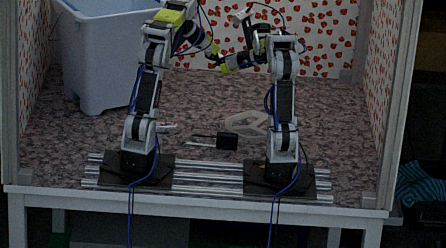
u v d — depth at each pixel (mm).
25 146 3412
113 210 3242
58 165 3321
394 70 3055
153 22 3235
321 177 3360
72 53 3615
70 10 3501
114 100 3640
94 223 3730
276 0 3895
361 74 3965
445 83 4309
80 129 3536
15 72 3051
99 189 3214
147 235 3687
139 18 3549
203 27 3943
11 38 3008
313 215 3237
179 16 3272
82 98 3624
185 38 3436
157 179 3222
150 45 3204
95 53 3523
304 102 3822
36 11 3578
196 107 3732
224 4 3905
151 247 3626
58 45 3939
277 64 3167
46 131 3509
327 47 3966
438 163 5095
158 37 3224
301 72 4009
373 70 3735
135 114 3212
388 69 3415
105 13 3753
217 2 3902
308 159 3460
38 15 3625
